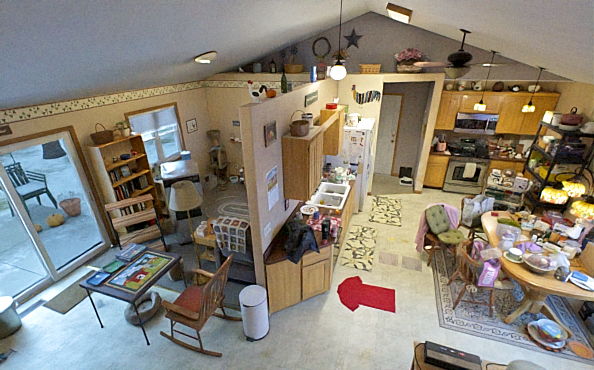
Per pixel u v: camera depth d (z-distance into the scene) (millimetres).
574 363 2953
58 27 1913
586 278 2935
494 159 5913
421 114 6582
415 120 6678
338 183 4878
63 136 3969
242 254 3677
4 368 3003
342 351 3112
